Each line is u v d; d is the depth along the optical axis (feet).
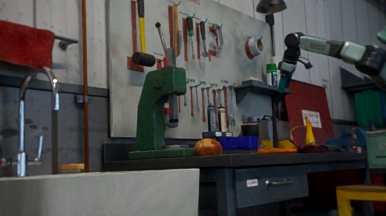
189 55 7.807
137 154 5.958
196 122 7.743
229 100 8.625
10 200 3.492
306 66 6.587
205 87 8.066
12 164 4.943
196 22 8.078
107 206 3.632
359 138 8.417
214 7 8.587
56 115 5.697
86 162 5.848
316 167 6.944
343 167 7.789
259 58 9.726
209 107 7.292
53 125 5.647
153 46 7.106
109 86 6.369
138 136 6.145
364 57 6.006
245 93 8.695
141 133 6.114
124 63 6.571
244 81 8.785
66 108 5.831
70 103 5.888
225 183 5.021
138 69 6.783
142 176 3.954
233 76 8.834
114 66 6.411
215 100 8.262
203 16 8.270
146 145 6.041
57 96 4.730
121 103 6.433
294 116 10.378
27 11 5.562
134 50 6.764
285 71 6.670
